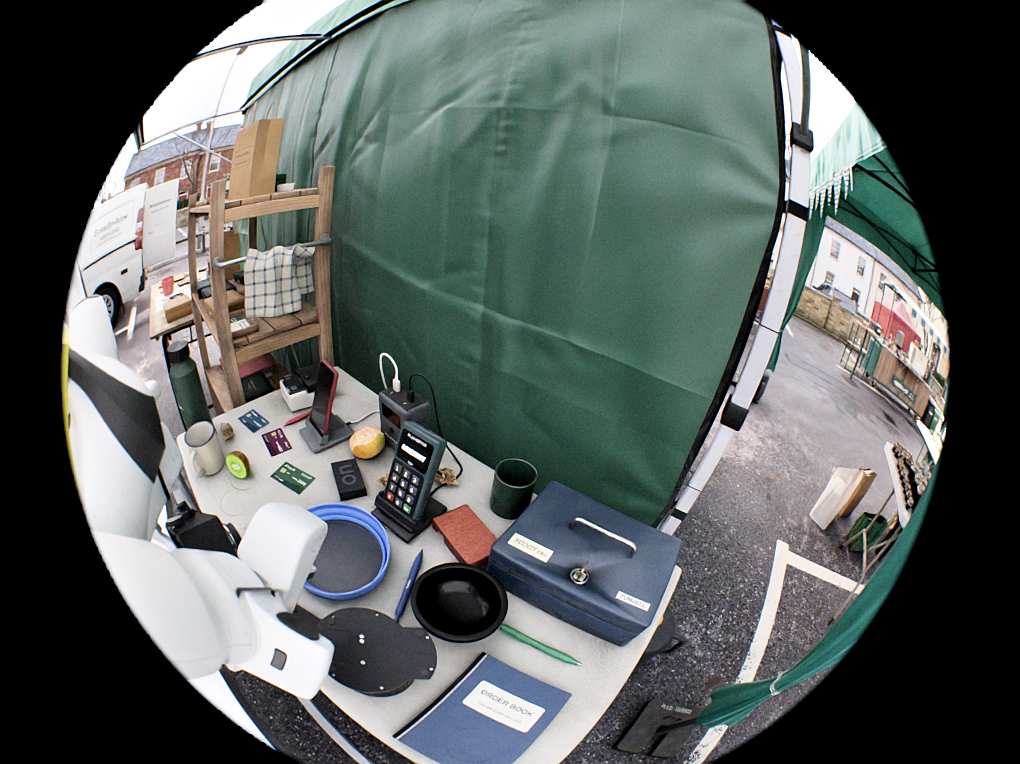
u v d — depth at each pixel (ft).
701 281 1.724
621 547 1.571
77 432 0.201
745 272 1.571
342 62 2.646
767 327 1.562
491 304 2.560
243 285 3.690
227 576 0.467
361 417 2.648
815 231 6.516
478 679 1.105
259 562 0.676
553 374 2.469
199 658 0.203
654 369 2.038
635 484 2.373
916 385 10.167
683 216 1.661
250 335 2.573
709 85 1.217
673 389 2.010
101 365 0.295
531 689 1.076
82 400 0.214
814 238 6.620
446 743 0.760
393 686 0.883
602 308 2.123
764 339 1.597
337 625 1.068
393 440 2.324
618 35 1.339
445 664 1.184
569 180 1.928
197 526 0.802
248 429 2.247
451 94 2.125
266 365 4.052
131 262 7.378
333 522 1.769
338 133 2.911
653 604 1.271
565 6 1.360
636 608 1.258
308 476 2.024
